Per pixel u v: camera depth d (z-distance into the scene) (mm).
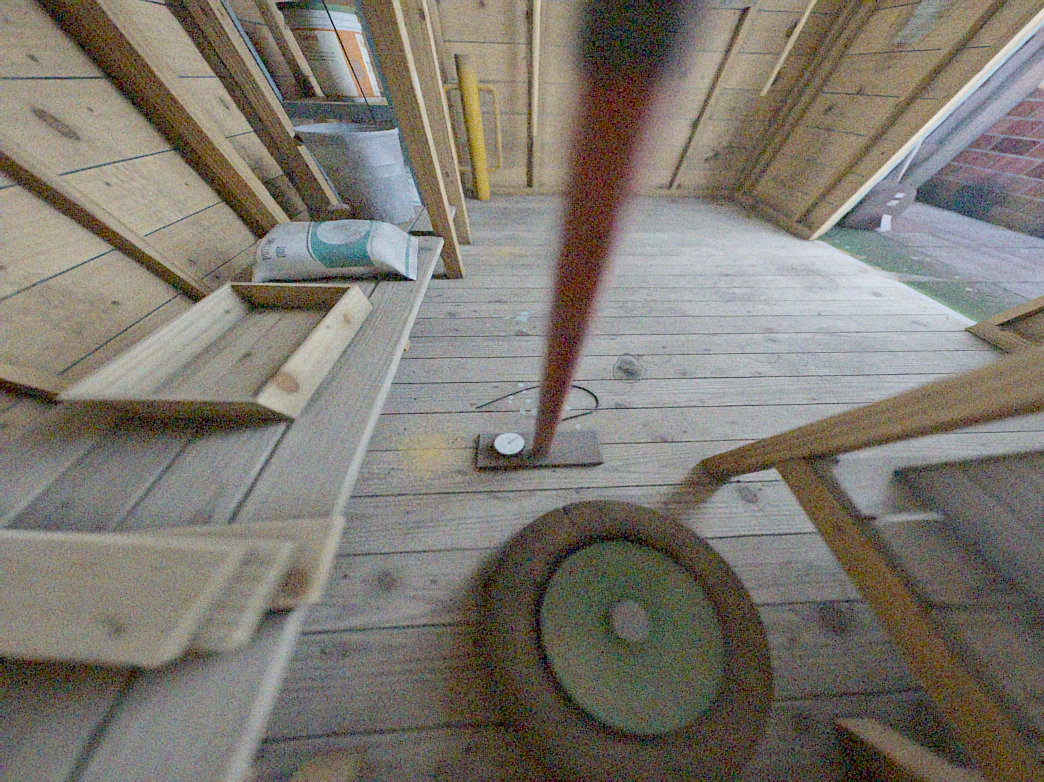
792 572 428
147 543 252
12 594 225
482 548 444
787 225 1425
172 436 379
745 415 628
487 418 607
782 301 961
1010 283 1102
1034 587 246
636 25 64
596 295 147
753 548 449
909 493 314
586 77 76
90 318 508
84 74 513
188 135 621
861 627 386
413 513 472
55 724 213
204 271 698
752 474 534
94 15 474
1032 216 1461
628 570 372
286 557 267
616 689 298
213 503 323
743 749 272
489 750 309
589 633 329
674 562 370
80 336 495
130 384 398
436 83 769
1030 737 204
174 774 199
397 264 649
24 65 450
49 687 225
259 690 227
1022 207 1489
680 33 66
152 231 602
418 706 329
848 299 981
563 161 99
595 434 570
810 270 1127
